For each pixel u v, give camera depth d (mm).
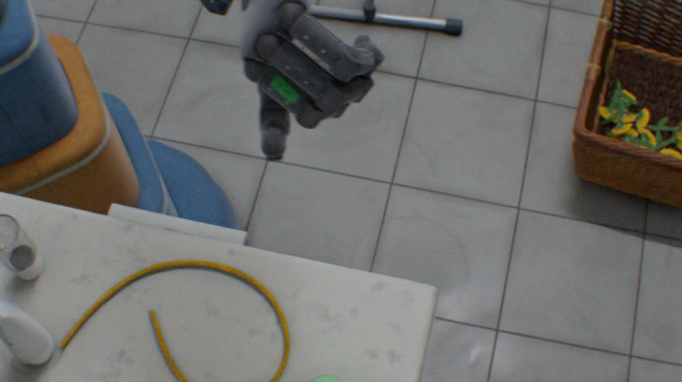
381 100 2254
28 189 1406
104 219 939
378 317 880
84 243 926
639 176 1995
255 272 905
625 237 2064
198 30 2373
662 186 2012
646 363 1925
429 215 2108
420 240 2080
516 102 2239
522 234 2077
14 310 779
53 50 1420
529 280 2026
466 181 2144
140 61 2336
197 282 903
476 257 2056
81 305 895
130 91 2294
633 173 1999
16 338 786
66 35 2386
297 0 575
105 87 2303
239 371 860
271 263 909
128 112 1728
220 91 2283
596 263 2038
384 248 2074
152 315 882
